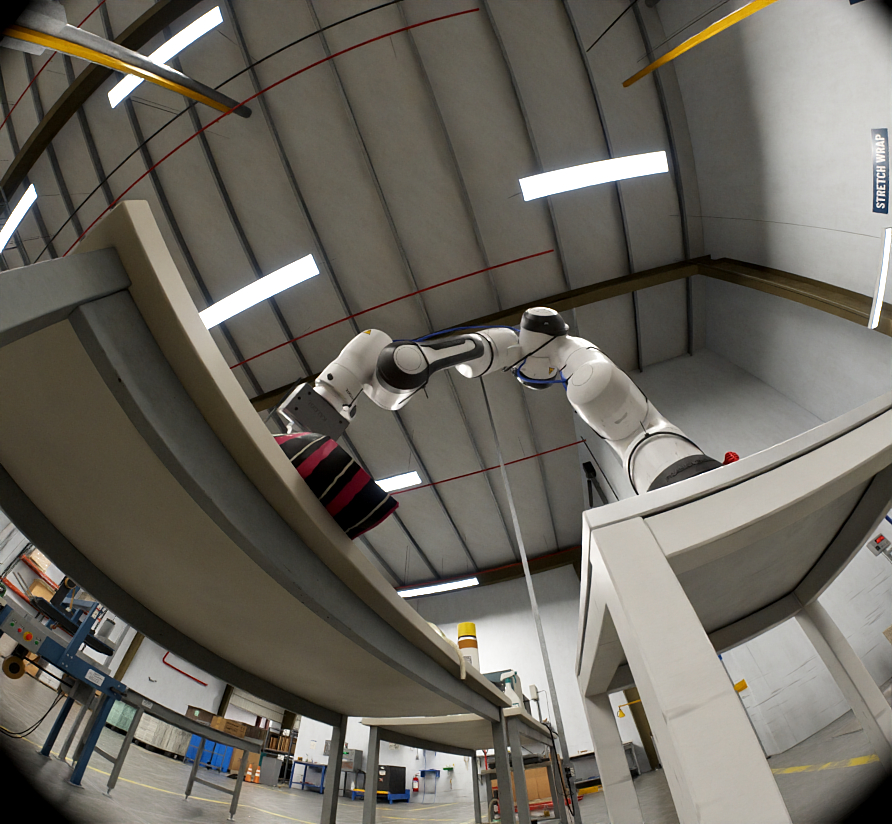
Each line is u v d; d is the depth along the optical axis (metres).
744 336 5.729
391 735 1.152
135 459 0.307
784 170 3.299
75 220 4.739
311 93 4.498
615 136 5.058
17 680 2.443
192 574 0.428
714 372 6.334
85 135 3.818
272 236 5.746
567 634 8.251
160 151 4.556
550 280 6.466
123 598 0.482
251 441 0.298
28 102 2.969
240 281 6.113
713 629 0.329
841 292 3.109
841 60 1.517
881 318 2.280
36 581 7.104
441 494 9.171
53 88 3.067
